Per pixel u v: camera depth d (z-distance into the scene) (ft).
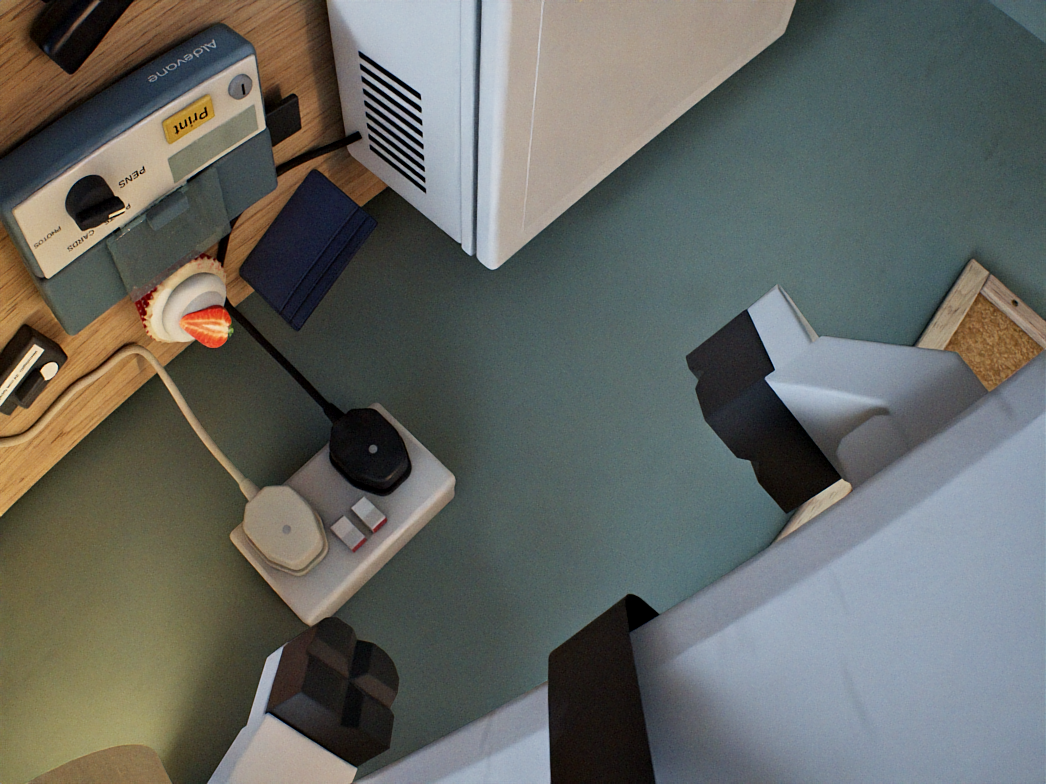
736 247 2.404
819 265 2.398
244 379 2.114
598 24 1.496
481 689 1.804
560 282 2.306
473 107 1.509
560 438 2.095
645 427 2.123
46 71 1.210
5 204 1.178
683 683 0.174
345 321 2.210
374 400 2.111
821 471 0.304
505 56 1.346
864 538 0.165
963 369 0.208
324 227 1.971
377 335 2.196
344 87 1.809
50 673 1.722
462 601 1.894
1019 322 2.301
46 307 1.562
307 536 1.747
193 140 1.428
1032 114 2.855
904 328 2.318
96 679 1.731
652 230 2.410
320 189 1.989
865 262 2.418
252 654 1.799
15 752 1.620
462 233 1.873
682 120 2.630
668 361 2.214
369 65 1.664
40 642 1.754
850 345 0.256
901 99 2.790
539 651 1.852
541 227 1.938
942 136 2.721
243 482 1.810
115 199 1.299
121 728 1.686
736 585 0.187
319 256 1.965
